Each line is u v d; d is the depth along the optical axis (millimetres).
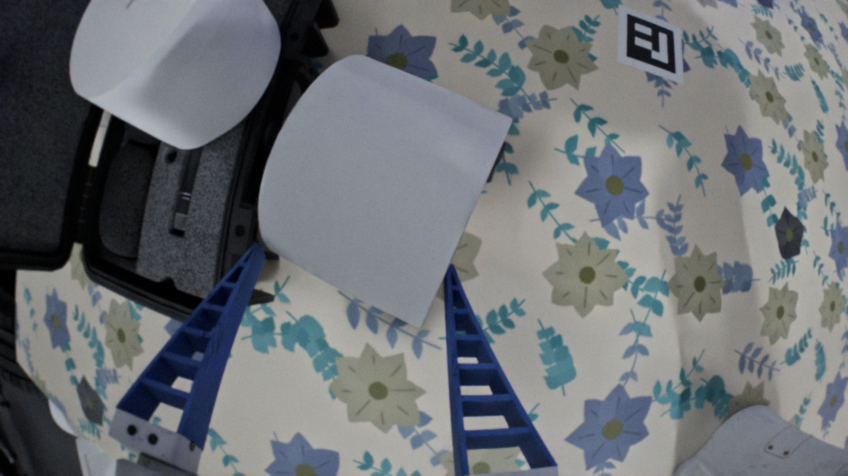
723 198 319
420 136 155
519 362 262
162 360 92
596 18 342
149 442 62
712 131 333
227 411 214
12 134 88
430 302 156
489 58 313
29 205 110
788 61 386
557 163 301
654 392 269
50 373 160
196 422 83
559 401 258
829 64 411
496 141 165
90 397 174
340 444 226
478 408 126
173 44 123
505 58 316
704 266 300
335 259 154
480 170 154
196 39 136
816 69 399
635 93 328
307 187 145
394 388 244
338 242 150
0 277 278
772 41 389
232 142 214
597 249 290
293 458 215
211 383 101
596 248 290
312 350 241
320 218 147
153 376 86
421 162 151
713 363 281
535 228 286
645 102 327
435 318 261
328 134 147
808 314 308
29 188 110
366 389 241
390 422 237
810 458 166
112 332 202
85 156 172
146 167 198
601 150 309
